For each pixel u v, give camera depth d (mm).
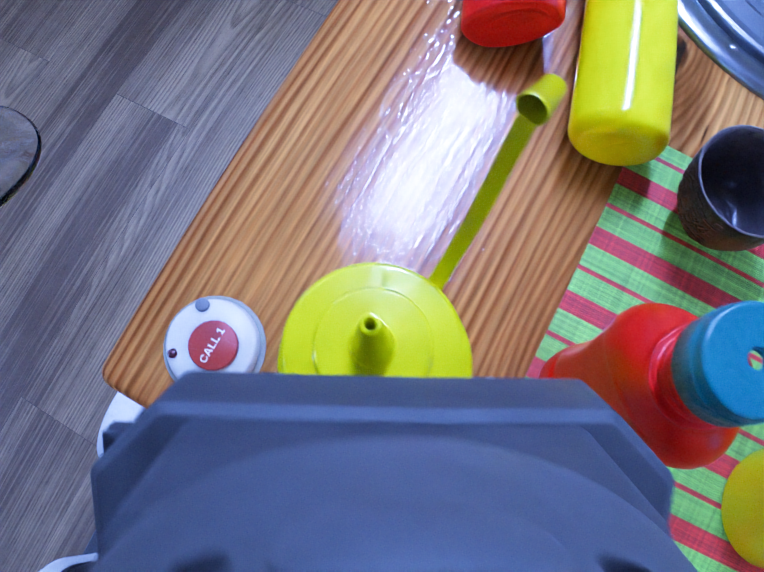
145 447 127
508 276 438
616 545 54
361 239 446
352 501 55
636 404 265
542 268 439
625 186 451
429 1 494
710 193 437
